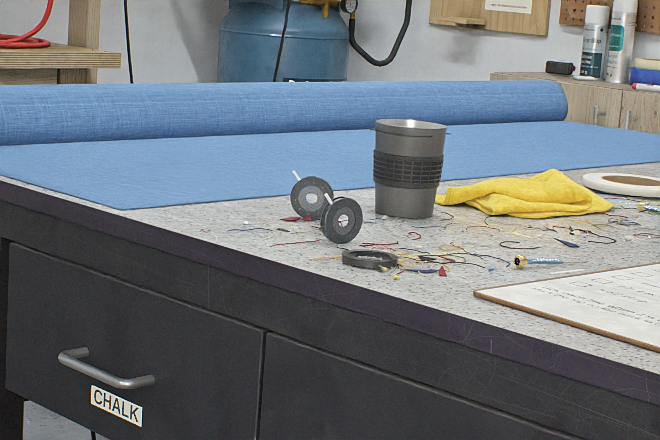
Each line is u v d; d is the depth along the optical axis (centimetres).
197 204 140.8
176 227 128.0
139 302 132.0
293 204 137.2
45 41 342.6
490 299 107.6
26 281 146.0
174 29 421.5
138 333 132.5
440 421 105.8
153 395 131.6
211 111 195.9
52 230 141.0
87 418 139.8
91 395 138.9
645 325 101.9
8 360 149.8
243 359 121.8
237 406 122.8
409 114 226.6
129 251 131.9
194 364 126.7
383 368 109.1
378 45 435.9
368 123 220.1
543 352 97.1
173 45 422.3
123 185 148.1
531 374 98.7
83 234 137.1
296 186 136.8
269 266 117.0
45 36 388.4
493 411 102.1
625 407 93.2
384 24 433.4
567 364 95.7
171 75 423.9
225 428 124.3
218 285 122.8
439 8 414.6
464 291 110.5
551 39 388.6
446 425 105.4
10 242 149.6
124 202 138.0
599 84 351.8
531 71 394.4
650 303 109.3
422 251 125.4
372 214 142.7
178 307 127.8
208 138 194.2
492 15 400.6
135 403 133.7
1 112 171.3
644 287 115.1
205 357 125.5
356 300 109.9
